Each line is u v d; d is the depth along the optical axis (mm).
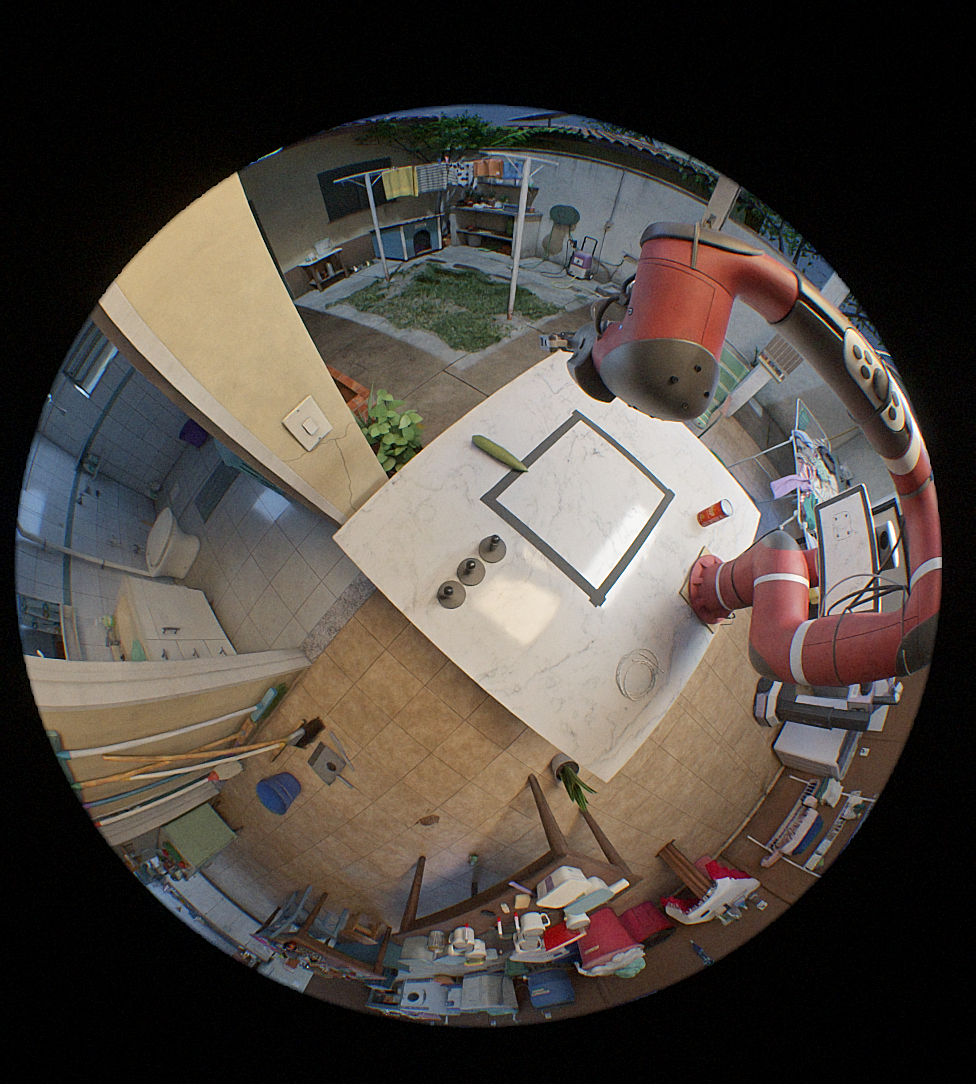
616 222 1264
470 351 1907
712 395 145
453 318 2008
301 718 1411
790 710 1017
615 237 1507
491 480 720
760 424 1961
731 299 80
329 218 1304
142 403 950
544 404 772
